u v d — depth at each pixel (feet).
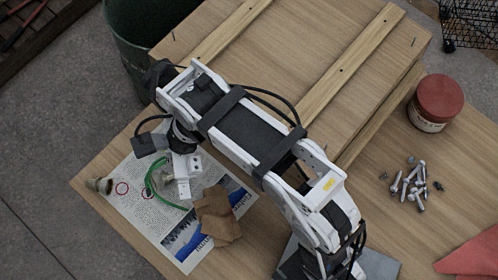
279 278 3.316
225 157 3.747
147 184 3.410
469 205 3.571
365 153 3.743
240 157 2.184
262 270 3.422
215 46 3.192
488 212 3.547
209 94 2.394
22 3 6.689
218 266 3.437
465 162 3.702
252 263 3.442
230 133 2.267
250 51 3.220
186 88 2.677
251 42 3.246
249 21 3.265
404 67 3.162
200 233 3.527
